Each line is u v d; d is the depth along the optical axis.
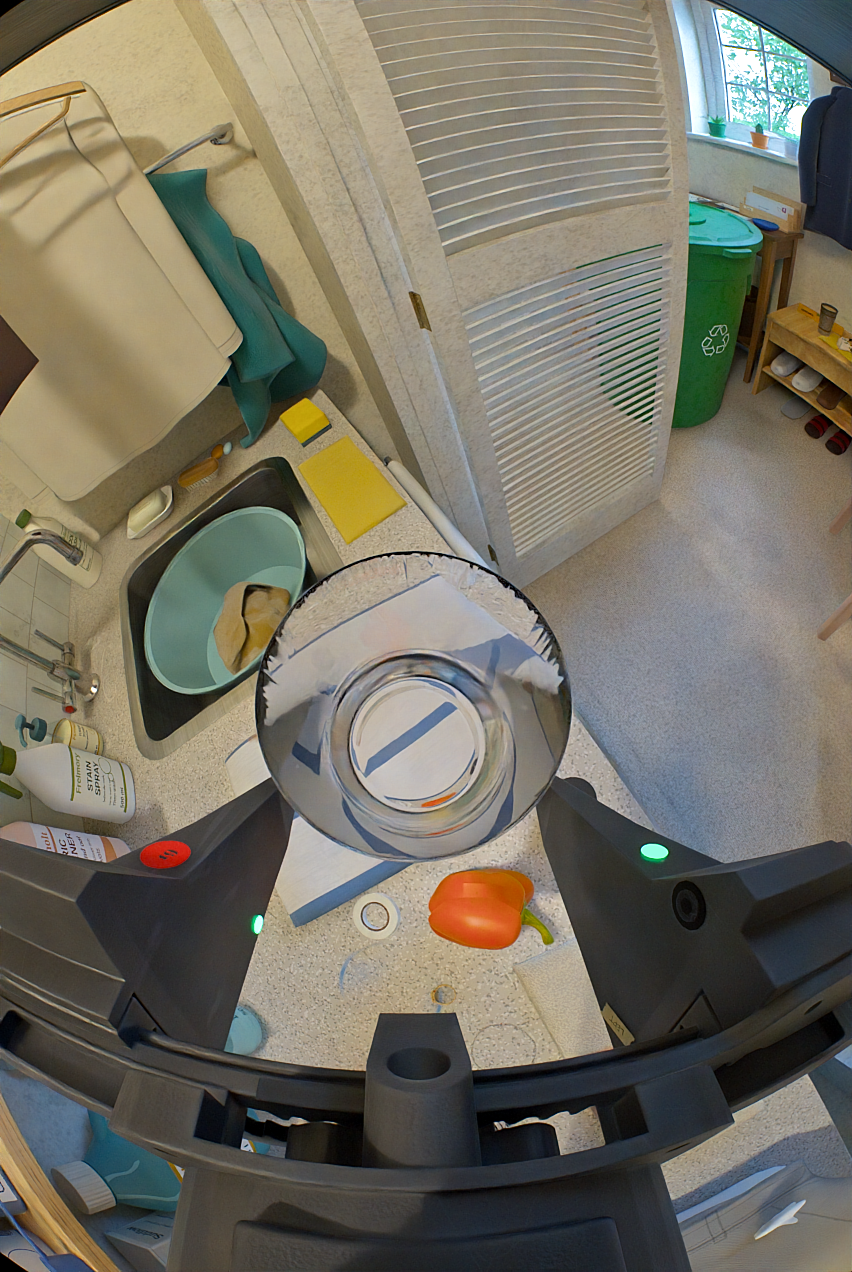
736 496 1.455
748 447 1.528
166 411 0.589
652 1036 0.055
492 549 1.303
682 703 1.230
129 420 0.554
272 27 0.166
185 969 0.057
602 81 0.337
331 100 0.311
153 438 0.596
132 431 0.572
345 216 0.473
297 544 0.715
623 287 0.766
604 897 0.079
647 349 0.933
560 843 0.101
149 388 0.546
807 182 0.703
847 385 1.122
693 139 1.004
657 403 1.110
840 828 0.921
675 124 0.417
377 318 0.648
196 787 0.503
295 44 0.208
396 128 0.362
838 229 0.784
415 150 0.406
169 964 0.054
